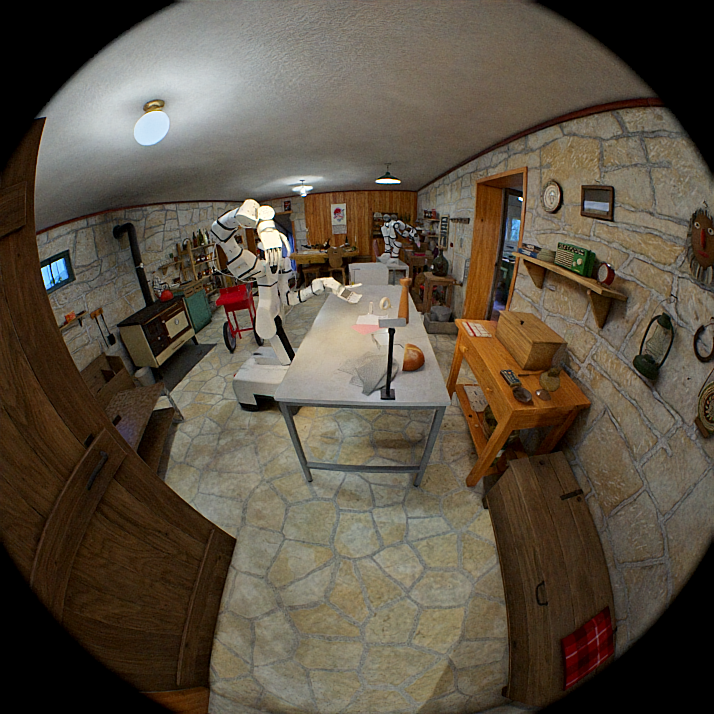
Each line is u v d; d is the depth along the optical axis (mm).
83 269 1434
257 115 943
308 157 2158
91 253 1496
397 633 594
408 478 1389
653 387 436
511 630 424
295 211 5671
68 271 1233
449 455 1511
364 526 1132
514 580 617
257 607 685
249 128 1114
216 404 2001
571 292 969
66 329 1312
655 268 376
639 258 454
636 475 436
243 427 1776
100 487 334
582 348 911
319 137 1551
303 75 588
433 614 660
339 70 574
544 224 1097
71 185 527
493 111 789
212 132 995
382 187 4825
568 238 910
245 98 696
